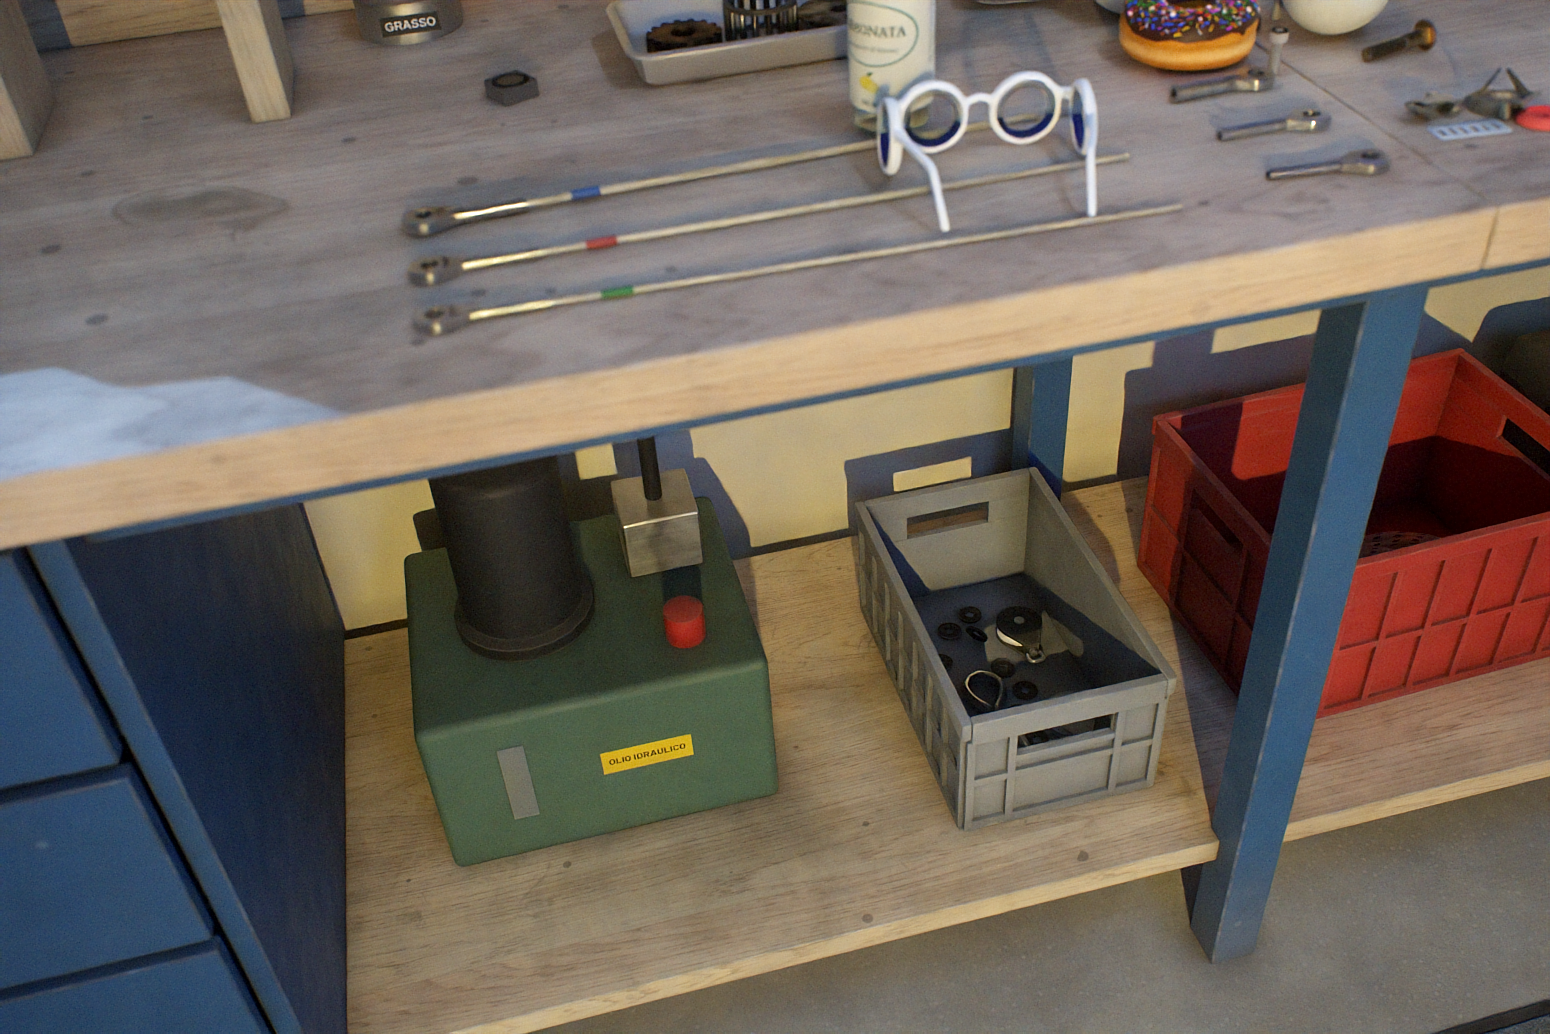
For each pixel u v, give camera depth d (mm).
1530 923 1496
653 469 1416
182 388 793
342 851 1437
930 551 1656
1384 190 893
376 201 968
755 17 1112
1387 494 1767
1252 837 1352
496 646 1362
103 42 1250
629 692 1331
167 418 770
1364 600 1420
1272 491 1705
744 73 1110
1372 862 1567
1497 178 897
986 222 892
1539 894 1523
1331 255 857
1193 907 1535
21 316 869
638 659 1360
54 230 961
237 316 854
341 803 1482
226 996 1056
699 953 1331
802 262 856
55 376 811
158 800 947
